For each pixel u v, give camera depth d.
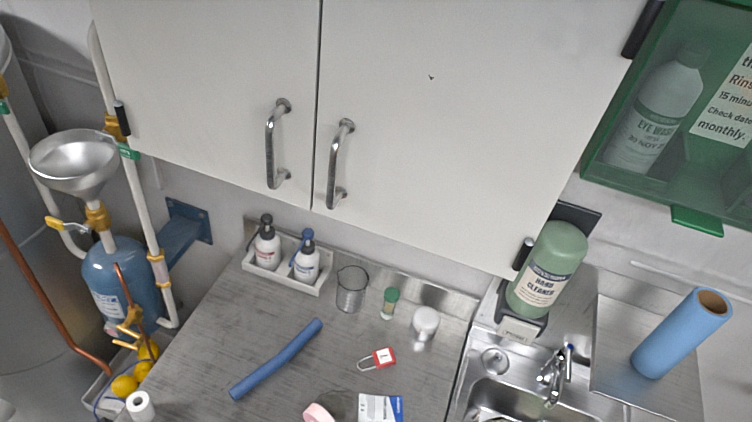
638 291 0.995
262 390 1.043
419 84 0.491
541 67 0.441
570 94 0.448
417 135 0.531
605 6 0.393
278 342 1.120
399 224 0.629
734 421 1.164
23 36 1.086
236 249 1.363
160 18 0.539
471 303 1.169
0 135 0.928
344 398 1.054
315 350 1.119
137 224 1.443
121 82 0.622
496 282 1.111
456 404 1.127
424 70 0.479
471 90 0.477
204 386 1.033
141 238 1.487
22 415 1.435
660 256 0.926
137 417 0.941
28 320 1.180
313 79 0.527
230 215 1.271
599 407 1.167
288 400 1.036
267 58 0.528
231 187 1.196
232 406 1.013
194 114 0.618
